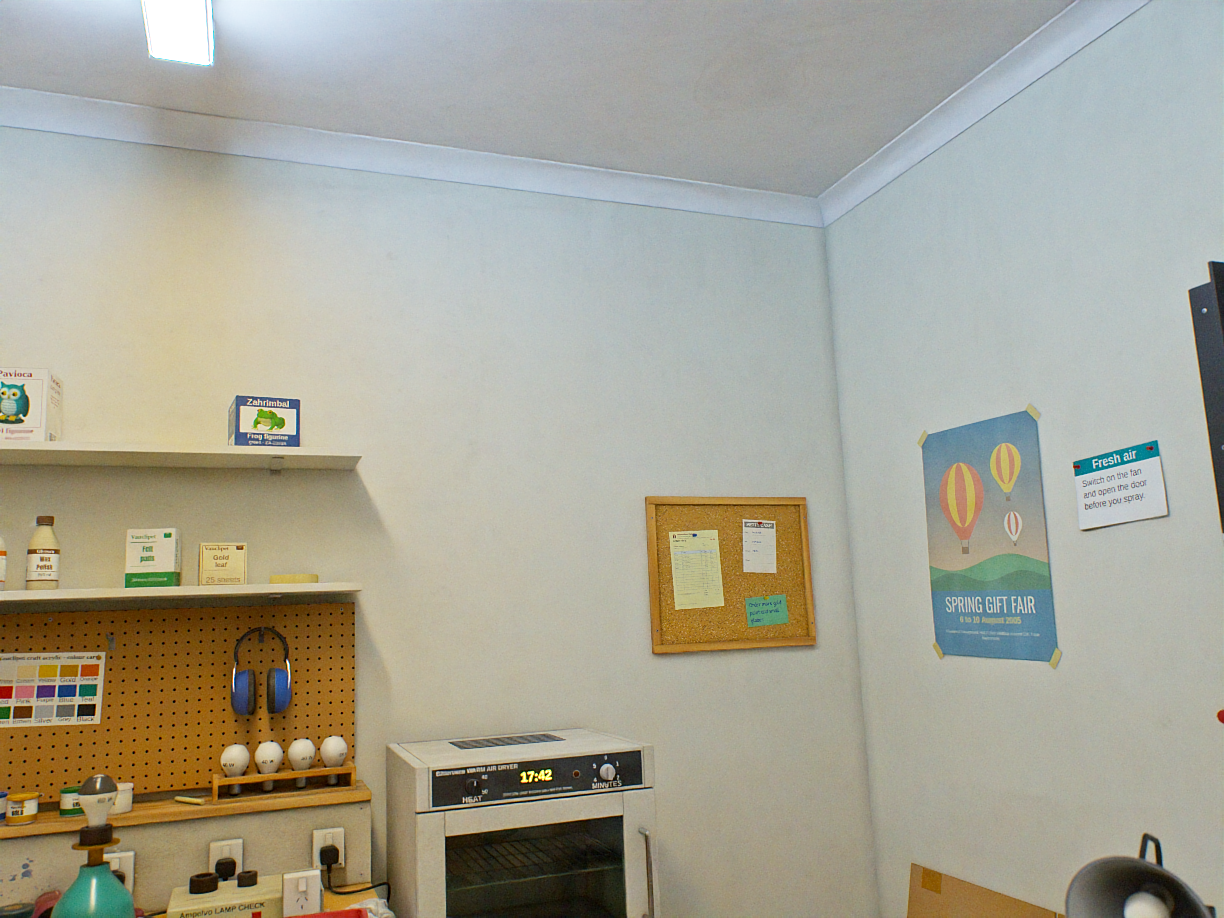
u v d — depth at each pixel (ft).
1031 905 7.050
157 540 6.803
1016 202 7.344
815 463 9.295
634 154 8.500
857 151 8.620
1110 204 6.541
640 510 8.556
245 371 7.541
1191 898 4.081
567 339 8.570
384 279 8.060
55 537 6.641
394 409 7.913
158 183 7.535
